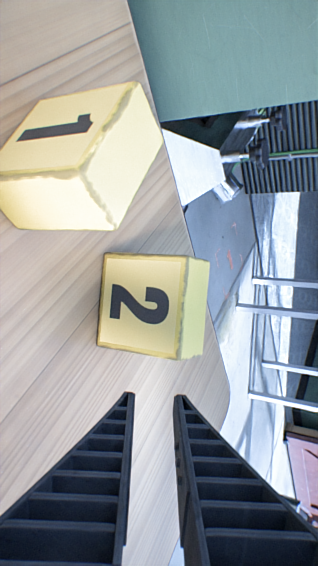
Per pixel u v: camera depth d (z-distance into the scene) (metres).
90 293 0.304
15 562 0.101
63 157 0.194
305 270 4.559
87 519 0.124
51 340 0.273
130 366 0.356
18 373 0.252
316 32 0.467
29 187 0.203
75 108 0.221
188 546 0.126
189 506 0.129
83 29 0.279
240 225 2.723
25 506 0.121
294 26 0.472
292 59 0.493
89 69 0.287
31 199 0.211
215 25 0.506
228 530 0.115
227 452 0.153
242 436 3.065
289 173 2.549
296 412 4.448
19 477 0.258
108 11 0.300
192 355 0.293
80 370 0.300
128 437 0.154
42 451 0.274
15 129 0.238
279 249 3.585
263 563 0.117
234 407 2.870
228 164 1.243
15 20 0.233
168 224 0.395
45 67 0.253
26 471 0.263
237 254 2.713
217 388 0.532
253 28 0.491
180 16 0.516
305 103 2.264
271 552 0.115
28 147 0.214
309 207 4.503
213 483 0.134
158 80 0.578
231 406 2.816
